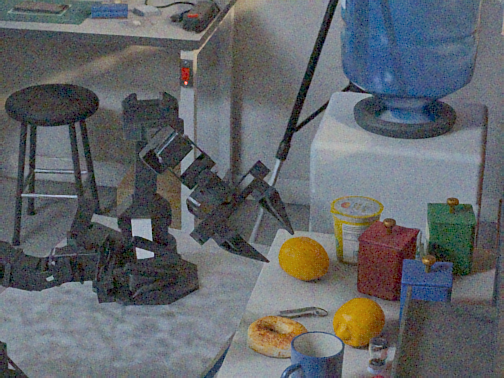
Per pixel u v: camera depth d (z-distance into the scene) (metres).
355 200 2.315
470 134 2.525
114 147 4.588
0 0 4.062
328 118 2.588
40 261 1.941
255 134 4.469
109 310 2.428
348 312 2.030
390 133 2.495
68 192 4.583
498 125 4.294
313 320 2.134
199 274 2.568
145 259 1.976
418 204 2.481
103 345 2.311
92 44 4.448
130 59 4.445
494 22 4.159
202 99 4.454
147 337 2.341
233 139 4.492
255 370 1.989
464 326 1.088
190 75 3.761
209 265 2.604
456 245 2.260
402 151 2.450
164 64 4.429
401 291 2.055
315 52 3.715
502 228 1.068
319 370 1.856
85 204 1.884
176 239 2.709
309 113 4.402
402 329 1.059
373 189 2.486
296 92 4.381
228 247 1.950
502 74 4.222
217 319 2.406
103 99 4.523
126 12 3.888
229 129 4.392
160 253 1.957
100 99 4.525
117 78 4.482
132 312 2.423
